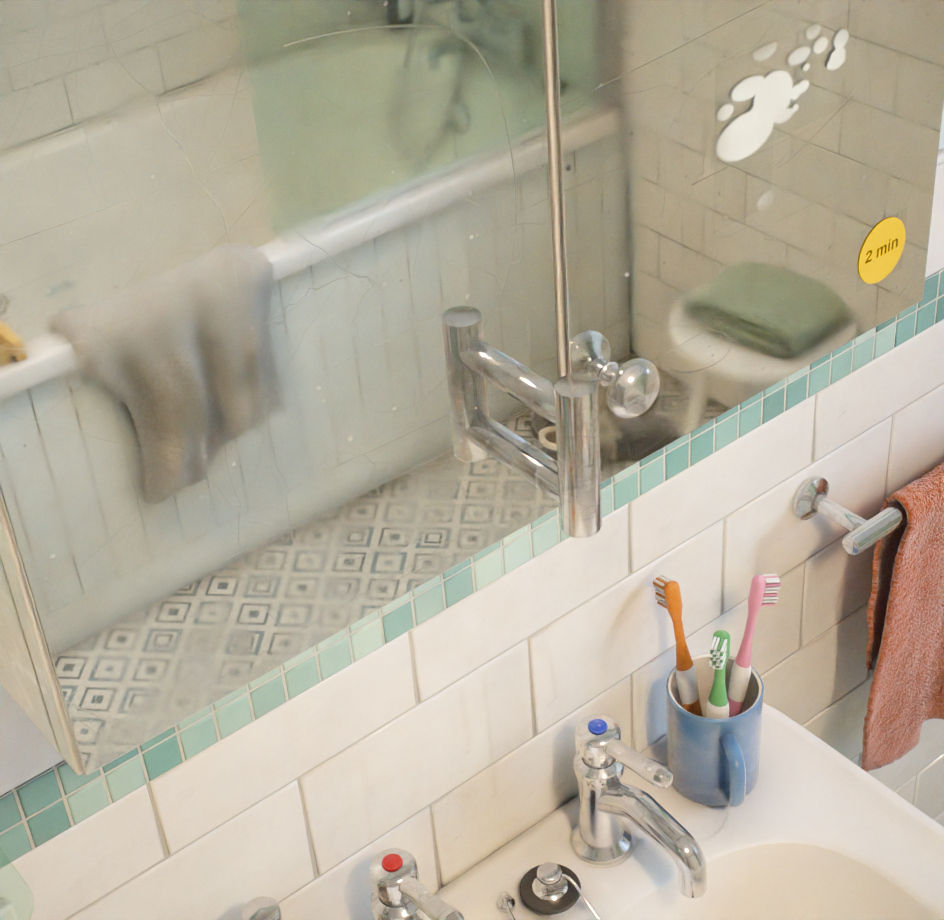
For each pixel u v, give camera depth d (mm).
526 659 1215
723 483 1279
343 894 1196
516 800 1286
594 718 1231
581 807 1263
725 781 1298
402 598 1097
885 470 1429
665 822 1198
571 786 1327
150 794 1028
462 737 1206
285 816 1117
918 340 1371
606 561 1226
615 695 1311
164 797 1034
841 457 1374
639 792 1220
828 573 1443
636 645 1299
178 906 1087
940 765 1772
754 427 1273
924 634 1418
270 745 1076
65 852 1001
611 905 1247
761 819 1304
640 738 1362
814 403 1312
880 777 1689
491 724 1221
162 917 1082
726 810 1313
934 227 1313
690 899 1287
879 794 1308
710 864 1281
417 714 1160
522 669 1217
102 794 999
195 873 1084
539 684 1238
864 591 1498
